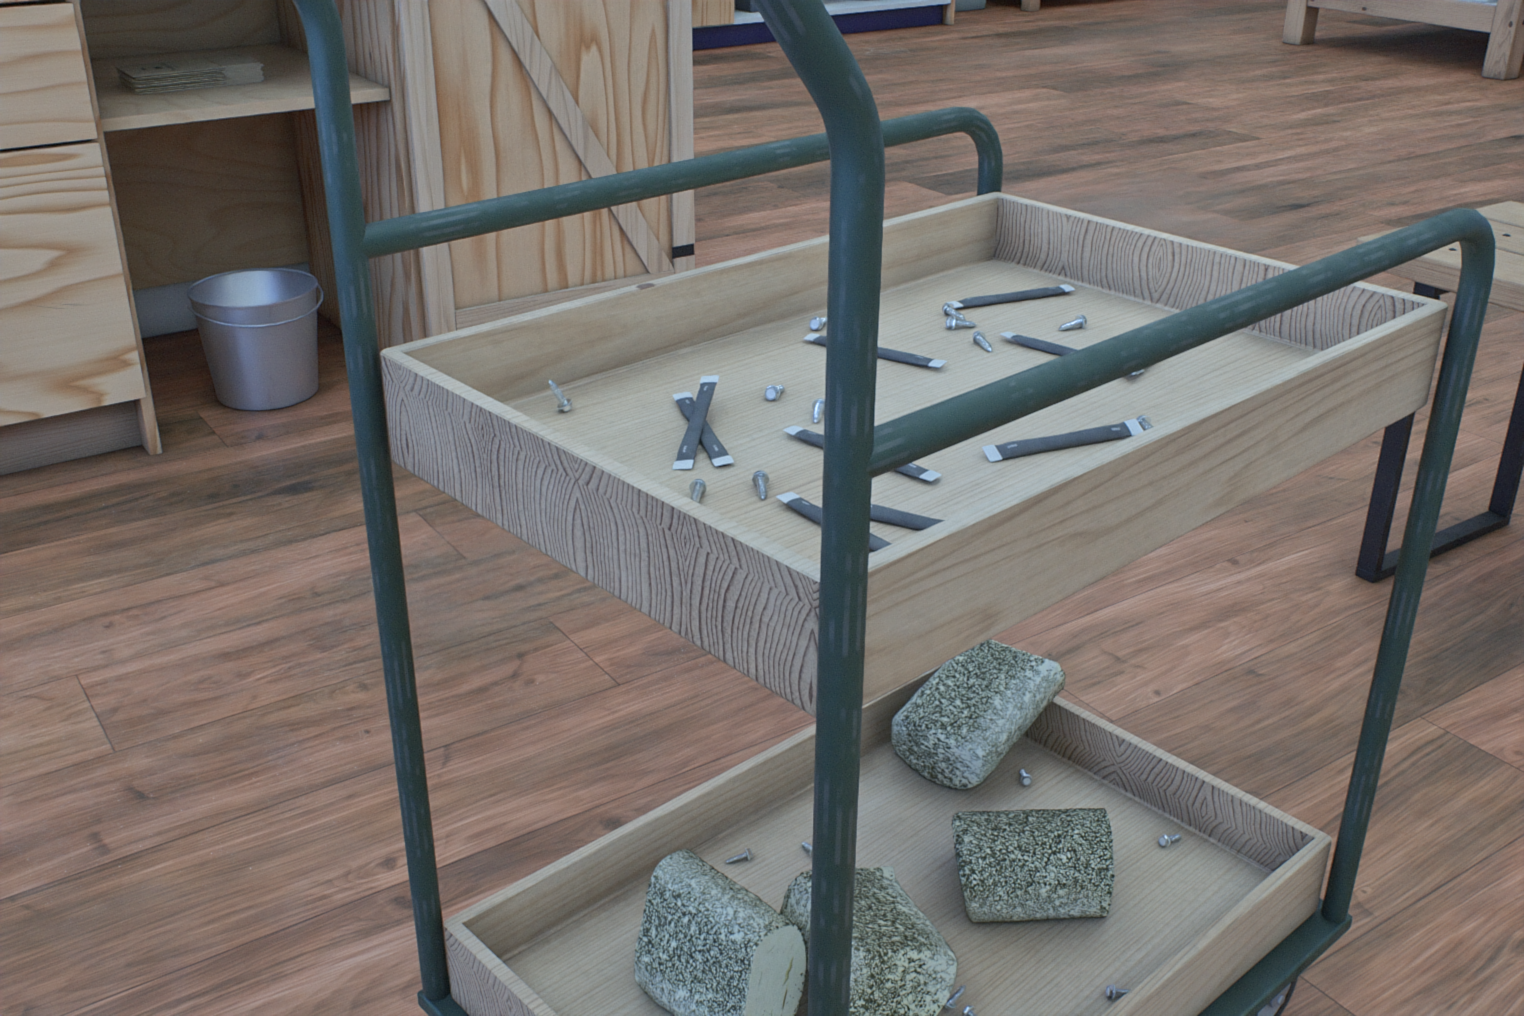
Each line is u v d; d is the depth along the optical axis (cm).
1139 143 438.8
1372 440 245.3
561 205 98.6
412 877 110.6
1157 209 373.2
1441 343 287.1
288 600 196.4
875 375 60.5
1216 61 562.9
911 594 70.7
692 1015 108.6
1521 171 411.0
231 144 280.0
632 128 261.9
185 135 274.8
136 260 278.0
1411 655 185.8
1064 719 139.5
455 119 243.1
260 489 226.4
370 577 202.1
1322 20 656.9
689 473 90.0
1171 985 108.9
